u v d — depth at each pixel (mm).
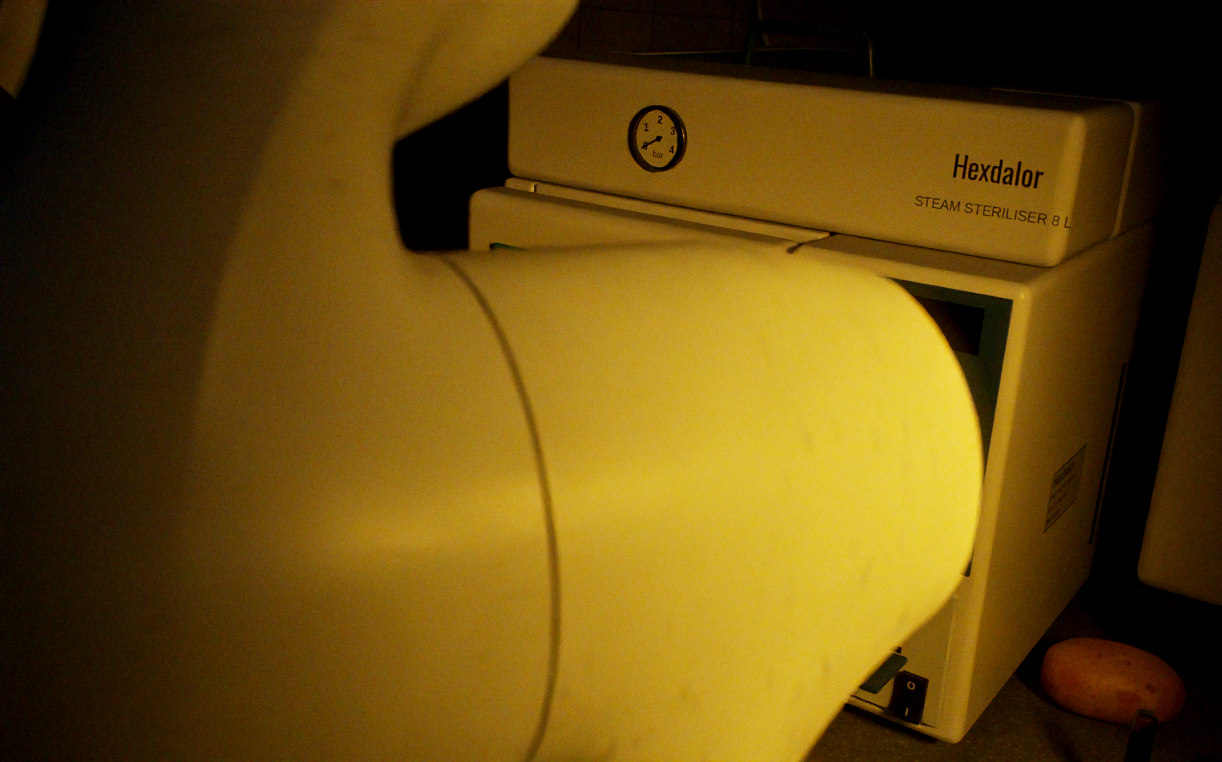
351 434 200
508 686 215
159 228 194
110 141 200
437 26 231
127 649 182
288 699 195
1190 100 867
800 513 239
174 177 197
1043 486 771
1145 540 857
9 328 188
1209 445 816
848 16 1233
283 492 193
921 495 259
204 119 200
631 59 871
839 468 244
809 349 249
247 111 200
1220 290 790
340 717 200
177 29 206
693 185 799
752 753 251
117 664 182
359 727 203
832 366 250
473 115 1531
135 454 185
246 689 191
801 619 245
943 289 673
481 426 211
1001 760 767
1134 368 922
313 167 205
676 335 238
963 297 668
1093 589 995
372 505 199
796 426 240
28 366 186
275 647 192
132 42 207
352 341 205
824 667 256
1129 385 921
